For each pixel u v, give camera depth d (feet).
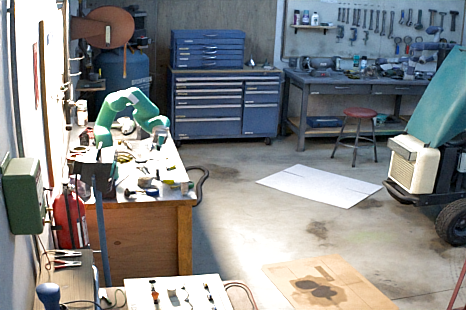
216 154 18.176
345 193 15.252
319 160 17.949
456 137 21.251
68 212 6.945
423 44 15.879
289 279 10.800
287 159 17.938
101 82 15.113
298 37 19.186
